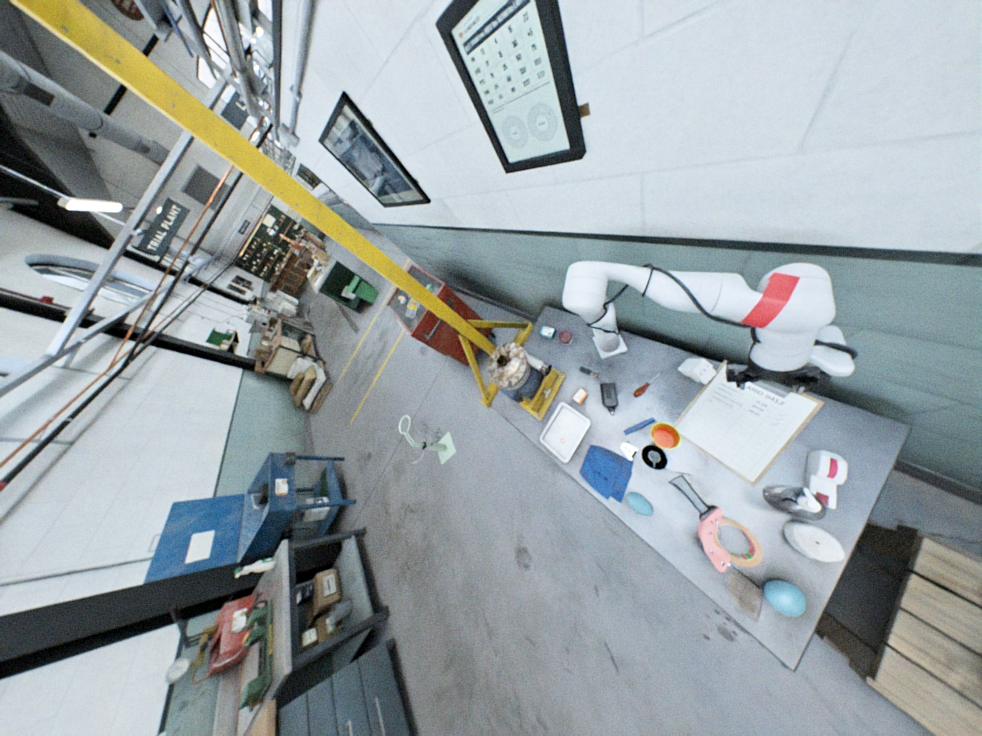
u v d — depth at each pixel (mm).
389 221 2095
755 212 458
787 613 565
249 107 1642
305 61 868
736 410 767
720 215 499
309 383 4154
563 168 624
